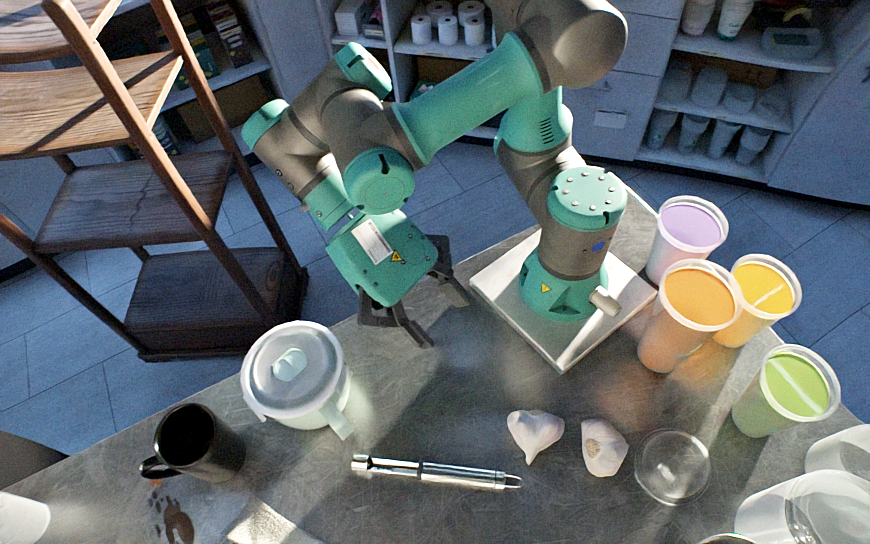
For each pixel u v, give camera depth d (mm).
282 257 1677
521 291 741
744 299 615
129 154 2039
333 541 603
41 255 1228
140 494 647
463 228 1959
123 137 921
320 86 491
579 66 415
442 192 2070
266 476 651
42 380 1733
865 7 1384
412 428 670
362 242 543
